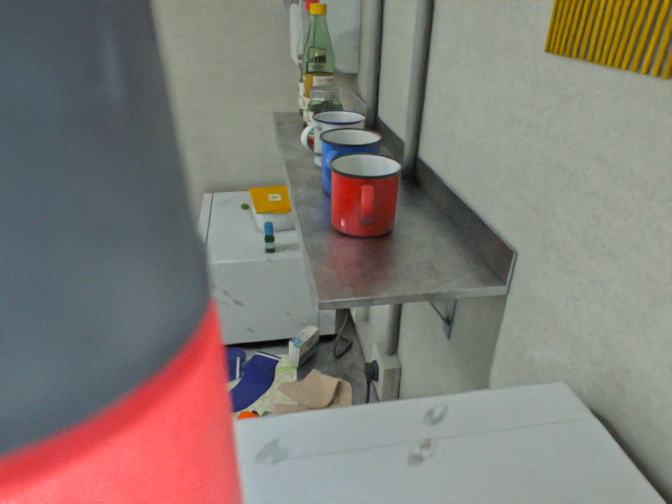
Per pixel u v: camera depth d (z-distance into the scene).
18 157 0.051
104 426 0.074
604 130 0.342
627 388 0.339
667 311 0.300
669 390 0.303
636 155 0.315
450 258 0.536
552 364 0.427
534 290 0.446
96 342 0.066
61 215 0.057
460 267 0.520
